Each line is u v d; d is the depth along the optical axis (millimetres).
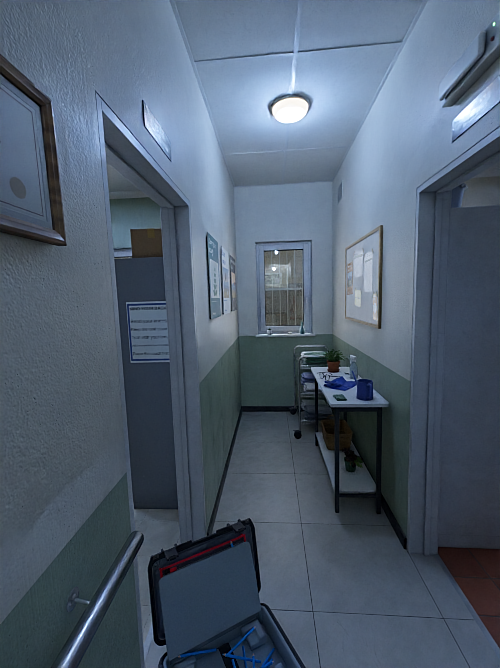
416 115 1649
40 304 603
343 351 3443
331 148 2988
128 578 935
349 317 3076
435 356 1715
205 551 1451
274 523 2150
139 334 2185
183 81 1680
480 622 1480
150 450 2284
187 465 1896
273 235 3969
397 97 1885
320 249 3948
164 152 1332
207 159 2286
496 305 1731
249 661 1337
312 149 2987
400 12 1578
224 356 2871
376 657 1352
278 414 4121
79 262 728
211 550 1464
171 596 1340
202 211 2073
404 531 1923
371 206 2396
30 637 566
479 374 1781
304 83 2067
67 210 690
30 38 598
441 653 1361
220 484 2488
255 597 1471
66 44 705
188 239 1750
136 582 991
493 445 1822
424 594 1622
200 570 1411
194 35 1668
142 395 2239
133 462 2305
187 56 1779
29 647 563
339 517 2189
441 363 1729
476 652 1363
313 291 4014
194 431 1880
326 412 3436
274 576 1747
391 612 1536
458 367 1785
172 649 1290
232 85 2063
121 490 902
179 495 1935
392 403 2060
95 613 624
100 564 789
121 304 2172
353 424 3085
